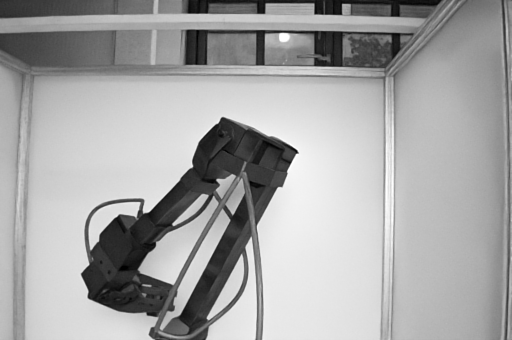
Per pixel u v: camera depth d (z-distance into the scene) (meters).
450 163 0.708
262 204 0.603
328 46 1.511
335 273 1.063
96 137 1.098
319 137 1.082
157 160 1.090
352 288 1.060
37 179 1.096
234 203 1.079
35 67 1.092
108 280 0.661
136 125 1.096
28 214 1.092
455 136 0.689
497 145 0.551
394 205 1.044
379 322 1.053
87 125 1.100
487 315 0.562
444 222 0.728
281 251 1.069
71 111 1.103
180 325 0.608
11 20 0.826
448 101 0.719
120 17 0.820
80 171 1.094
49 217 1.090
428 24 0.753
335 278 1.062
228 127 0.576
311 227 1.070
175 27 0.840
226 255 0.597
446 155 0.726
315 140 1.082
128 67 1.085
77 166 1.095
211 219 0.555
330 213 1.071
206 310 0.630
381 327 1.045
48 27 0.837
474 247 0.611
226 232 0.599
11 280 1.056
